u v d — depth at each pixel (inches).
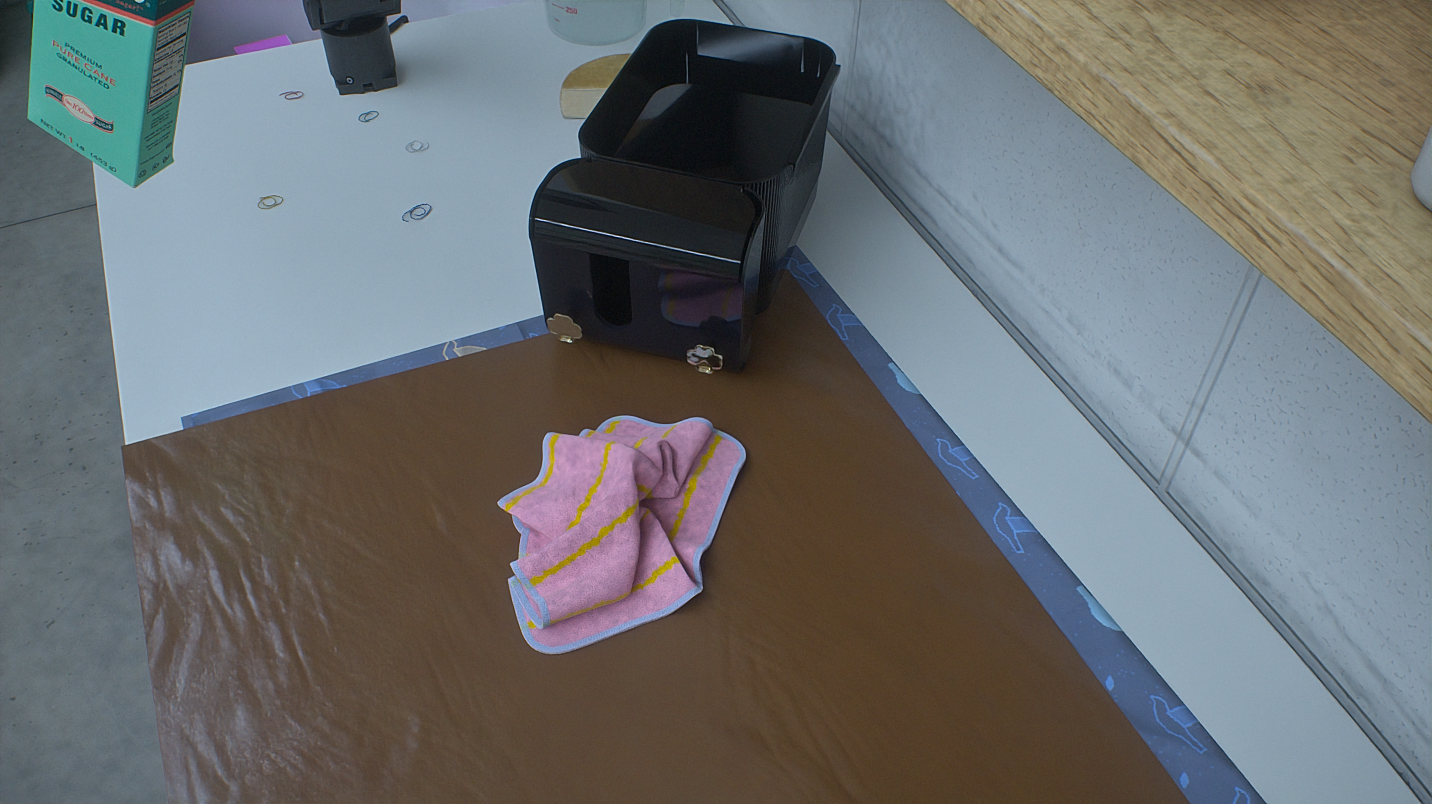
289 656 27.34
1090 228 31.00
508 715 26.36
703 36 38.56
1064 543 30.05
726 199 31.44
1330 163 15.34
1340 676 26.99
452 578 28.91
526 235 38.52
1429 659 24.33
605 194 31.52
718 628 28.01
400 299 36.20
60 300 89.65
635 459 29.06
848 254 38.10
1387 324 13.47
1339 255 14.01
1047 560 29.62
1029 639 27.96
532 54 46.42
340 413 32.73
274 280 36.71
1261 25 17.87
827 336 35.25
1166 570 29.51
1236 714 26.73
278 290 36.38
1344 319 14.04
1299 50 17.38
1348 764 25.85
